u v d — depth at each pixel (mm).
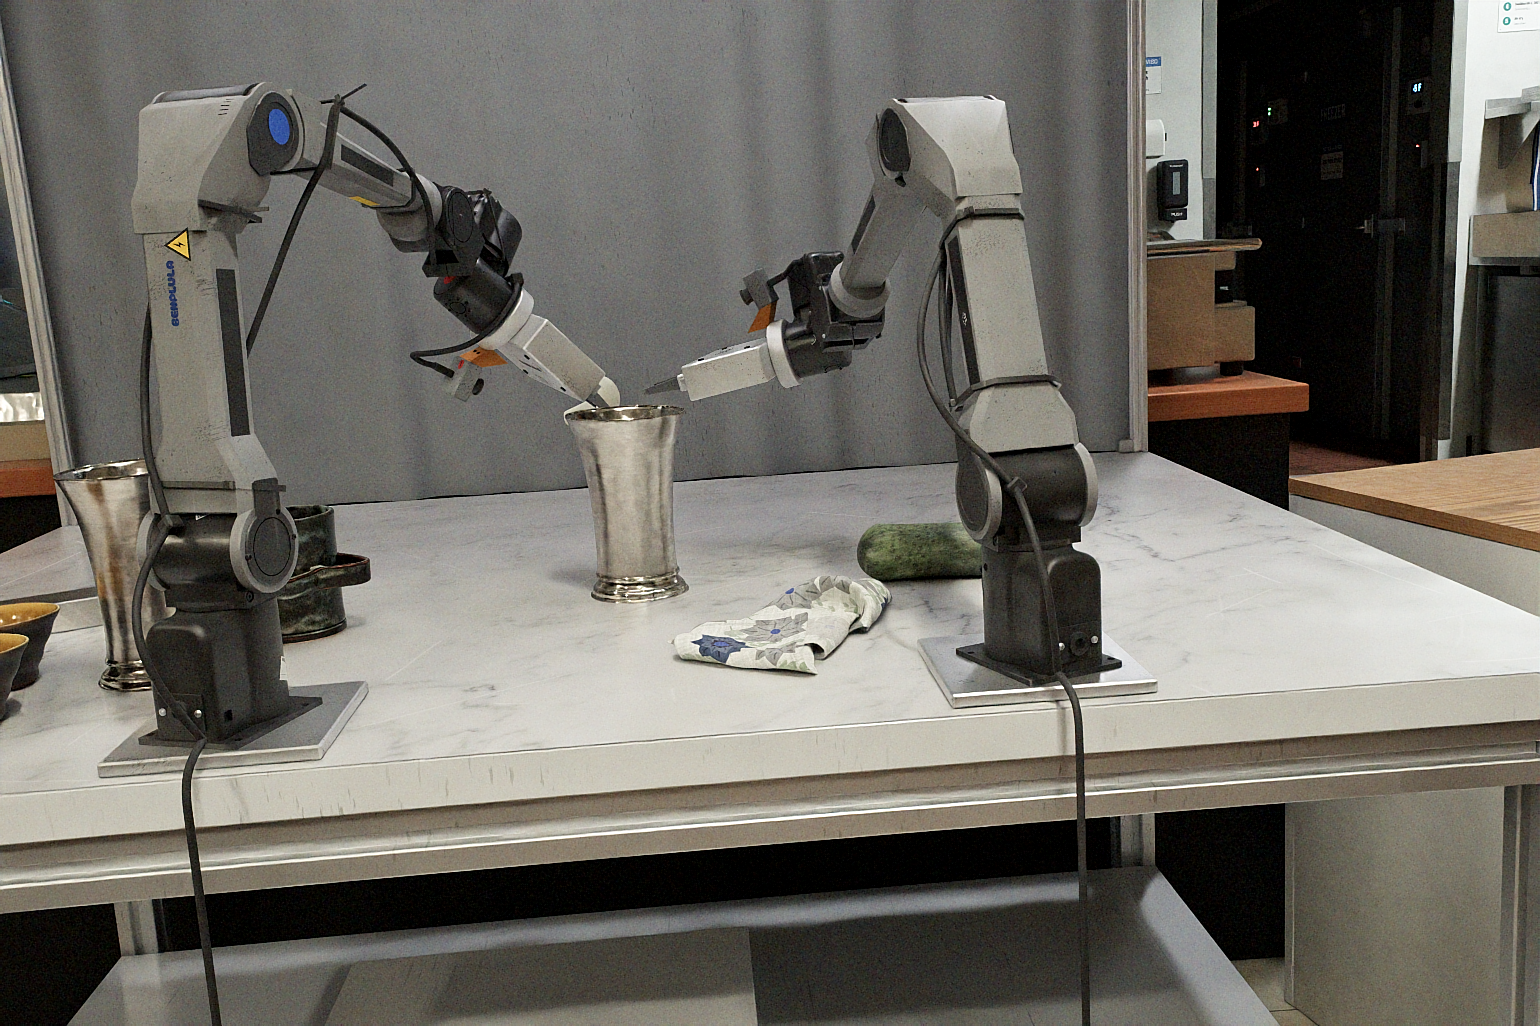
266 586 939
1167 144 5762
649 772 918
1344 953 1932
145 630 1094
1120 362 1948
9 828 896
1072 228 1916
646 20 1824
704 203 1879
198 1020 1753
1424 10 6389
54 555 1667
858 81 1857
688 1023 1386
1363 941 1891
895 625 1148
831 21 1847
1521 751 980
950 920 1882
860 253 1209
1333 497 1845
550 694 1022
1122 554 1348
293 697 1006
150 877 919
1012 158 1002
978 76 1865
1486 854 1662
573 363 1289
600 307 1889
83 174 1814
